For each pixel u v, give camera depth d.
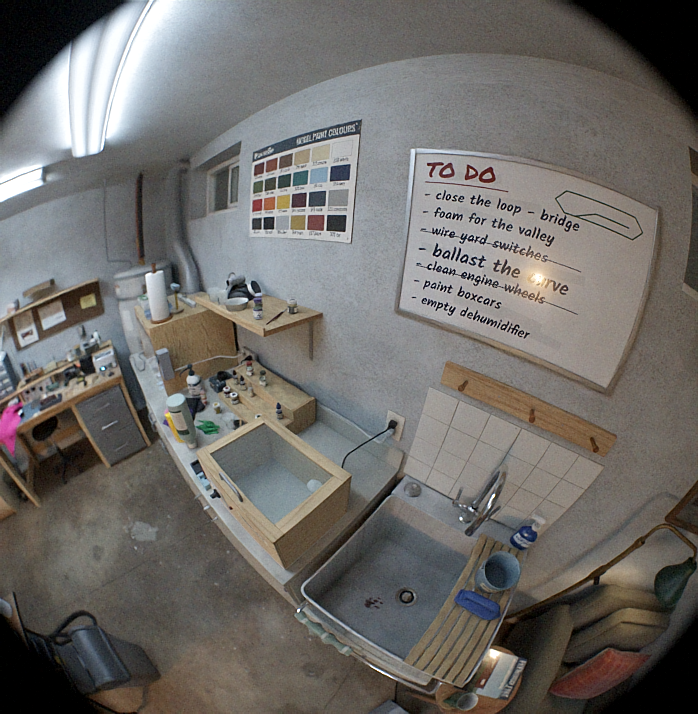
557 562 0.619
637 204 0.237
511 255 0.493
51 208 0.852
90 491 1.288
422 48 0.307
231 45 0.263
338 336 0.946
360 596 0.758
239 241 1.140
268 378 1.216
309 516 0.567
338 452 1.028
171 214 1.363
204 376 1.355
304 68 0.449
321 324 0.979
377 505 0.962
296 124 0.687
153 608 0.775
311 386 1.157
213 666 0.591
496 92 0.318
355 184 0.669
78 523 1.005
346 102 0.550
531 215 0.425
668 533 0.271
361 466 0.973
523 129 0.338
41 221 0.820
